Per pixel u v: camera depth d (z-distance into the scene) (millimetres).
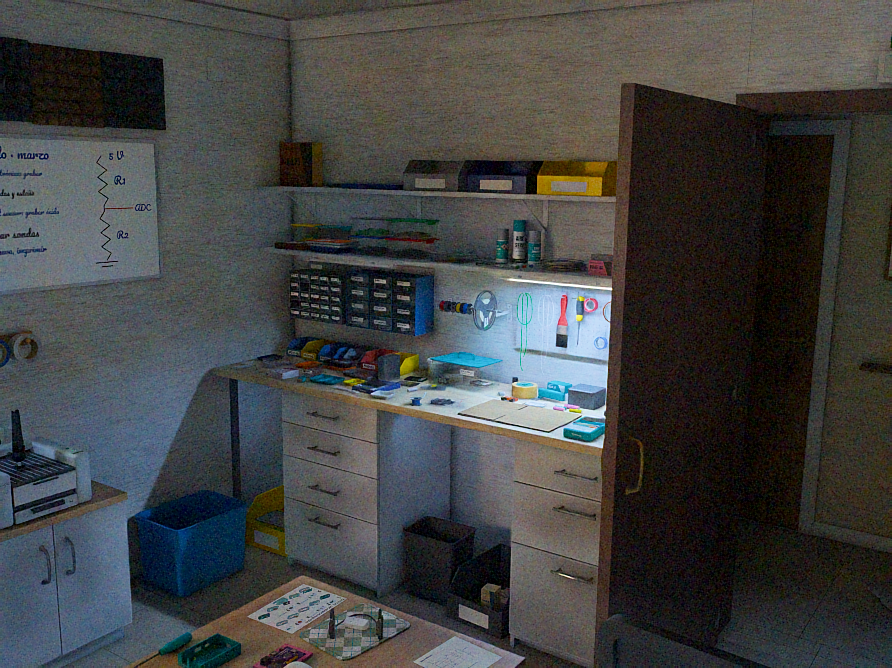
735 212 3059
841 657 3425
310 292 4383
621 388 2416
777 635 3582
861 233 4257
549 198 3375
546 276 3430
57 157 3475
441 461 4120
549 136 3669
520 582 3380
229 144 4182
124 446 3896
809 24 3040
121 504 3348
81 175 3568
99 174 3633
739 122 2981
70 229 3556
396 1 3803
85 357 3688
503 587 3955
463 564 3737
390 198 4195
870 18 2931
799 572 4151
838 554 4354
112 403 3820
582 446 3104
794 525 4618
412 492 3956
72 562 3159
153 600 3800
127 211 3761
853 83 2988
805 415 4506
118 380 3832
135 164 3767
